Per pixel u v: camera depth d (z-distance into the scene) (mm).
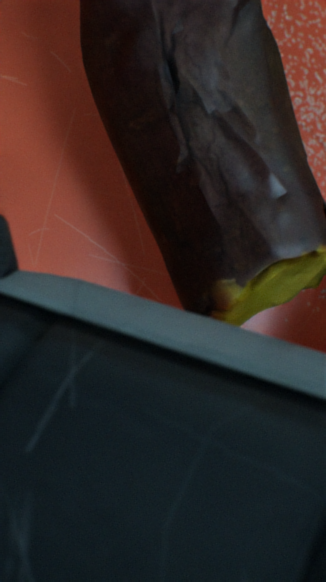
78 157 298
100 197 300
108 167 302
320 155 329
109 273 300
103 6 258
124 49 258
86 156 299
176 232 270
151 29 250
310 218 263
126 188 303
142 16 251
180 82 251
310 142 328
